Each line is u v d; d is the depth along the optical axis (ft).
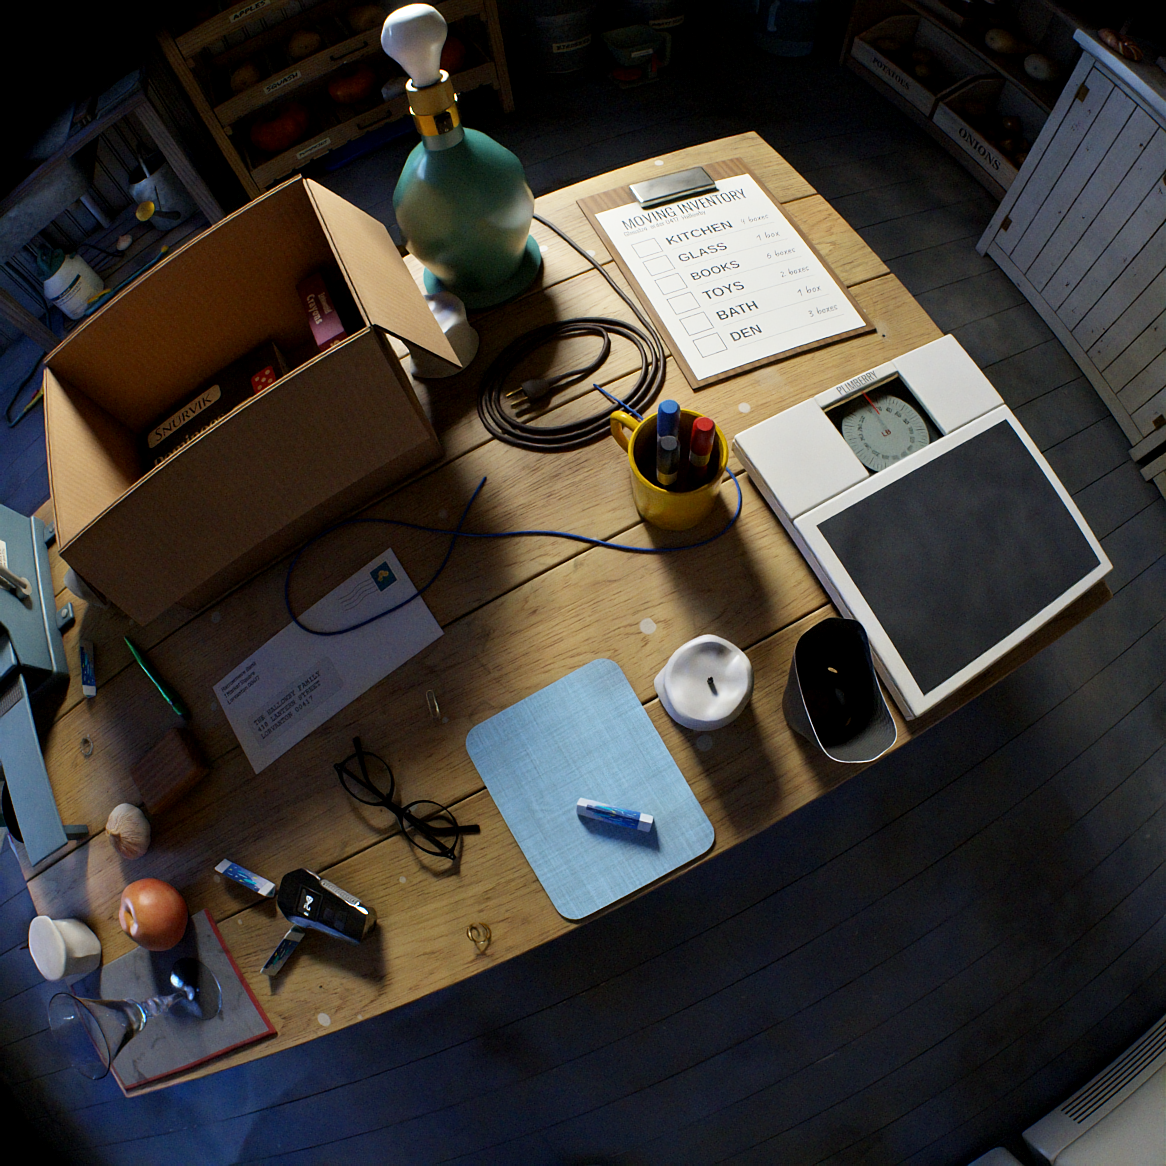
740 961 4.529
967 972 4.493
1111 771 4.761
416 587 2.150
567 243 2.399
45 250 4.124
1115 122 3.221
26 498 5.157
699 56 6.196
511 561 2.166
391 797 1.974
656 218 2.407
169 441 2.067
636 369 2.295
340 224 1.646
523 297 2.354
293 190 1.634
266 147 5.060
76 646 2.105
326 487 1.760
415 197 1.778
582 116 5.933
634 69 5.946
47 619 2.034
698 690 1.871
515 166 1.856
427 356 2.139
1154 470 5.047
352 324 2.320
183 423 2.080
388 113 5.157
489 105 5.996
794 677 1.796
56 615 2.094
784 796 2.044
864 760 1.671
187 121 4.687
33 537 2.085
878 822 4.706
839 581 1.998
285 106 4.906
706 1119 4.293
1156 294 3.977
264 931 1.941
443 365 2.211
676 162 2.494
